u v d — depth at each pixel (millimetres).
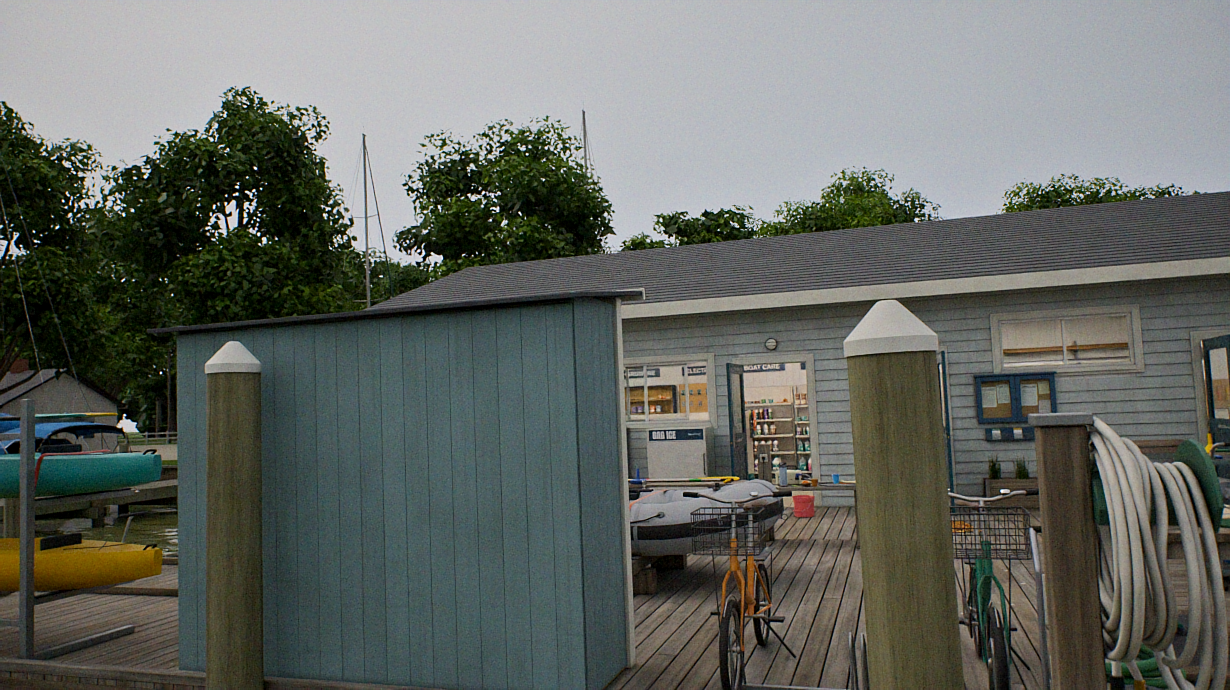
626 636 4973
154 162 32477
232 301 29573
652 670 4900
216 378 4694
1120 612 1680
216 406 4682
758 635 5124
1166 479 1701
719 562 8197
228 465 4654
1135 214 14373
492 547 4536
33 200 37463
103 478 5756
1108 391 11175
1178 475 1721
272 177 32446
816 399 12326
